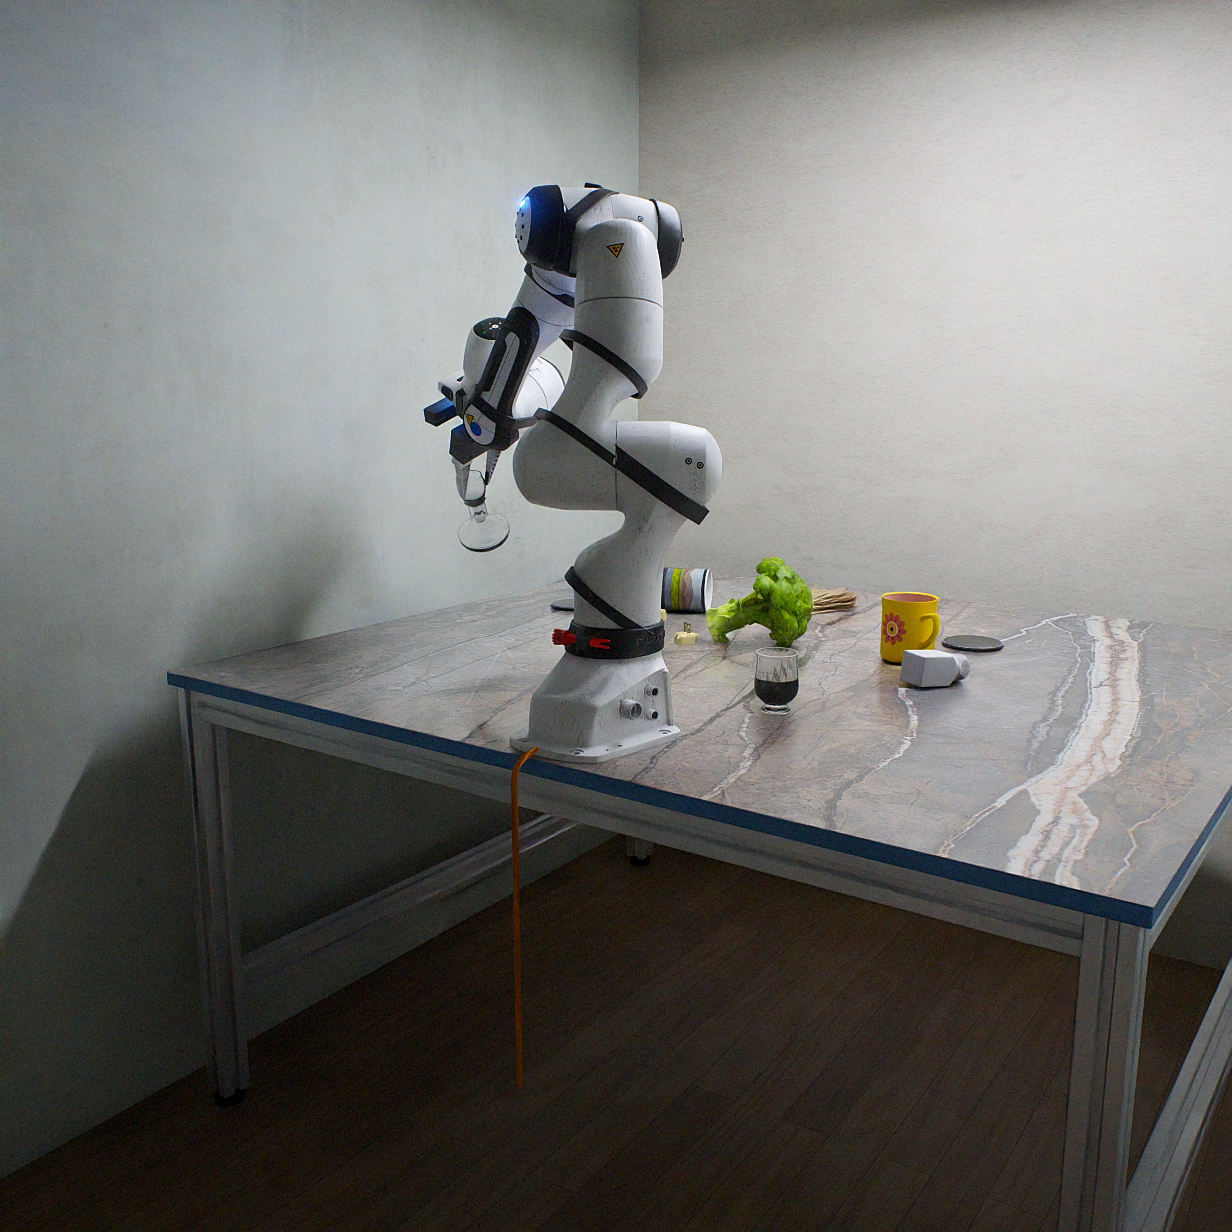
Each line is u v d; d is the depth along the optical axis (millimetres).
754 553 2851
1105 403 2356
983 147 2404
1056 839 1175
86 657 1808
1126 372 2325
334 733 1639
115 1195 1754
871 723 1561
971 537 2550
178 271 1862
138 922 1937
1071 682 1765
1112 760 1412
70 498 1757
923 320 2531
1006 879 1099
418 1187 1770
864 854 1181
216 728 1850
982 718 1583
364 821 2339
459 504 2463
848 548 2713
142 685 1893
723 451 2852
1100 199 2300
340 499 2192
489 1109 1957
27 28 1628
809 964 2435
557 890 2781
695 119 2748
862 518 2682
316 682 1767
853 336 2623
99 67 1718
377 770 2353
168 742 1945
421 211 2278
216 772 1868
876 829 1200
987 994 2317
